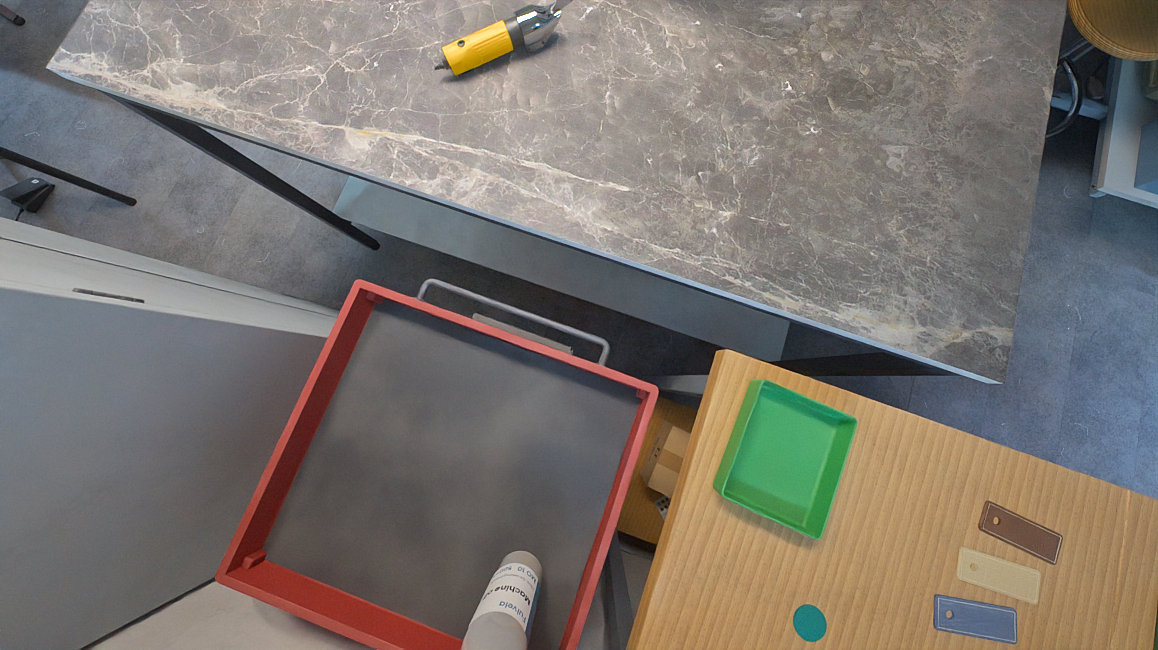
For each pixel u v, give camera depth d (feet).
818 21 1.933
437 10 1.941
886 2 1.952
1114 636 1.400
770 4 1.949
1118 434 4.252
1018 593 1.414
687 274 1.713
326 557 1.504
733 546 1.448
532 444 1.576
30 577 1.126
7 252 1.255
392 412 1.596
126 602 1.435
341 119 1.838
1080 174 4.769
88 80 1.871
